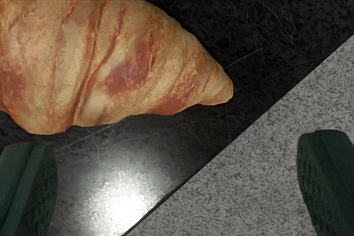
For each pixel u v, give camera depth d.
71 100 0.181
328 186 0.109
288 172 0.626
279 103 0.572
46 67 0.169
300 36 0.212
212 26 0.208
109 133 0.235
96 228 0.267
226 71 0.220
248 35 0.211
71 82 0.175
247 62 0.218
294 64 0.219
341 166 0.114
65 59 0.170
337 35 0.212
